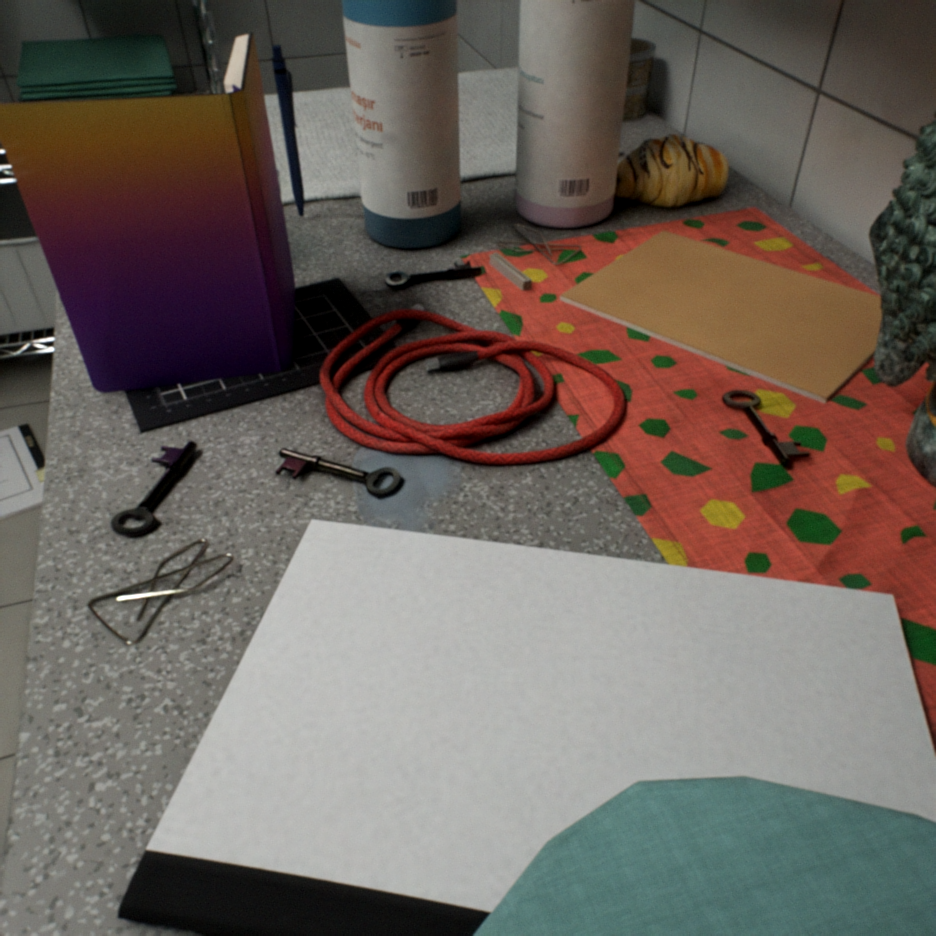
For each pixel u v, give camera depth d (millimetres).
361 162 723
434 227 739
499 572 451
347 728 382
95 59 1911
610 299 671
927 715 394
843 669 403
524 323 654
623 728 379
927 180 399
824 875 264
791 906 257
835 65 734
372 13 638
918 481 511
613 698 391
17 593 1682
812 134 773
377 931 320
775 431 549
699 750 371
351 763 369
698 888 261
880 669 403
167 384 593
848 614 427
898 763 367
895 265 432
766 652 410
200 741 388
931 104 652
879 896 260
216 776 366
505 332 646
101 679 415
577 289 684
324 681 401
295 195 779
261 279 561
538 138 733
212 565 469
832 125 748
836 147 748
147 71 1860
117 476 526
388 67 657
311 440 550
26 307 2051
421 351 617
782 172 820
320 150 916
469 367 611
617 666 404
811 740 375
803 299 665
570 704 389
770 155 832
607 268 709
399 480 511
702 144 799
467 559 459
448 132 701
